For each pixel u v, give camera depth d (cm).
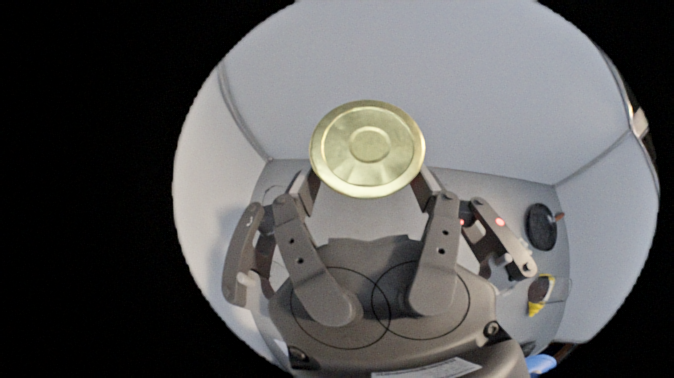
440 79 20.3
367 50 13.9
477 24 8.2
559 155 37.8
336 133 7.5
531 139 33.0
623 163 16.3
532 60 11.9
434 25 9.7
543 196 56.1
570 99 16.3
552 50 7.2
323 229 32.4
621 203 18.2
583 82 9.5
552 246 40.4
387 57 15.7
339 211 35.5
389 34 11.3
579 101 15.3
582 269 31.5
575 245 42.0
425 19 8.6
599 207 32.0
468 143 37.2
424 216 39.9
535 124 27.5
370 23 8.6
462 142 36.9
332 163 7.5
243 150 22.7
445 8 5.9
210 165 9.9
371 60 15.9
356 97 23.2
